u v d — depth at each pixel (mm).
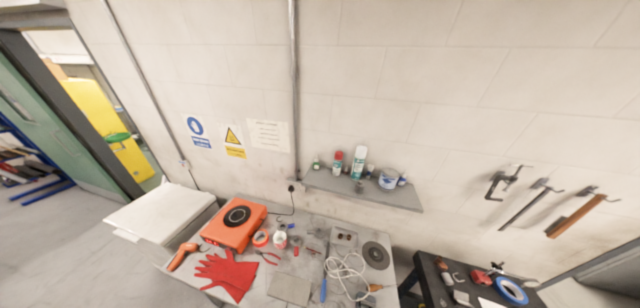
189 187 1640
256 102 890
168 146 1367
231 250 941
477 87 586
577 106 537
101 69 1114
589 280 1572
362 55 637
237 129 1034
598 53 468
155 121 1242
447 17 518
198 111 1054
